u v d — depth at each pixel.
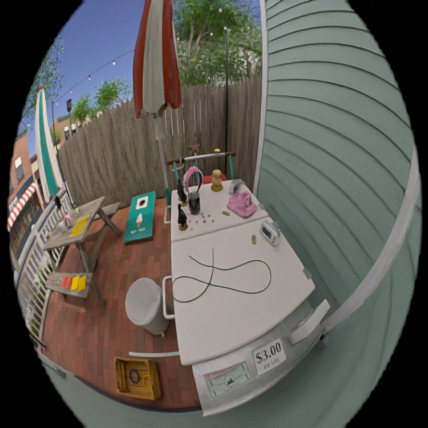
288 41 0.507
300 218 0.953
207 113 2.088
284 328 0.352
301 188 0.906
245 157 1.846
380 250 0.196
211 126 2.232
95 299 0.964
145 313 1.054
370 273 0.253
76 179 1.536
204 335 0.317
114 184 2.063
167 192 0.865
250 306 0.378
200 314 0.364
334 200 0.585
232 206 0.735
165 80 0.466
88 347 0.497
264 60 0.875
